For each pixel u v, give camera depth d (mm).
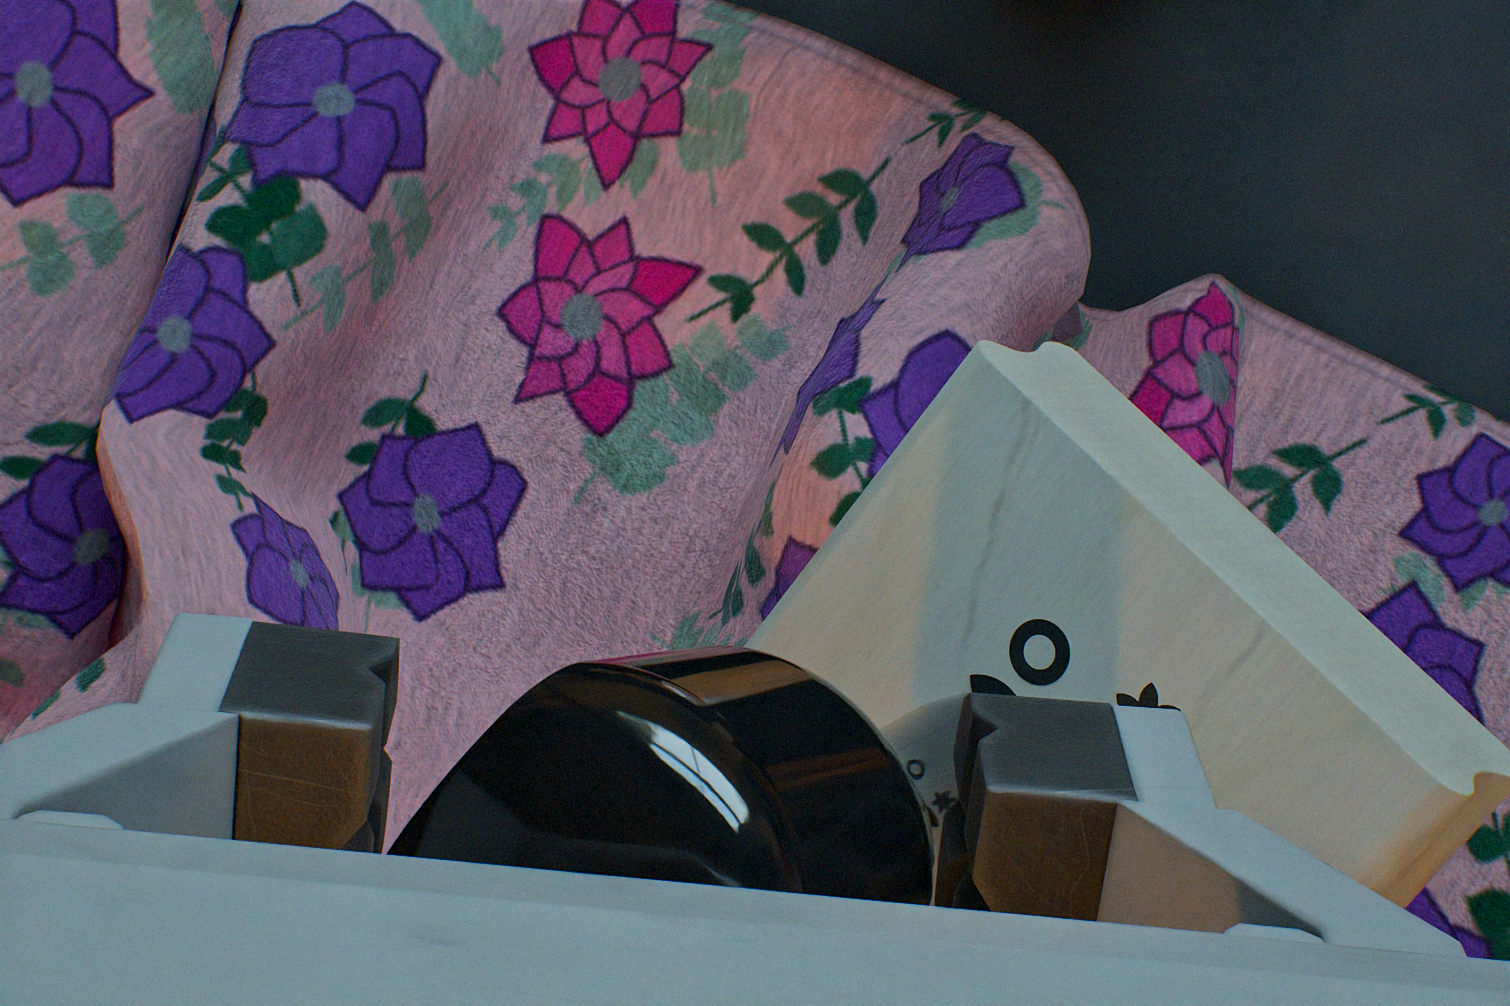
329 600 431
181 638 186
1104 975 141
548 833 172
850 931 142
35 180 429
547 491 448
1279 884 170
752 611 425
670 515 446
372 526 453
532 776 174
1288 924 167
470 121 444
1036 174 425
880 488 233
